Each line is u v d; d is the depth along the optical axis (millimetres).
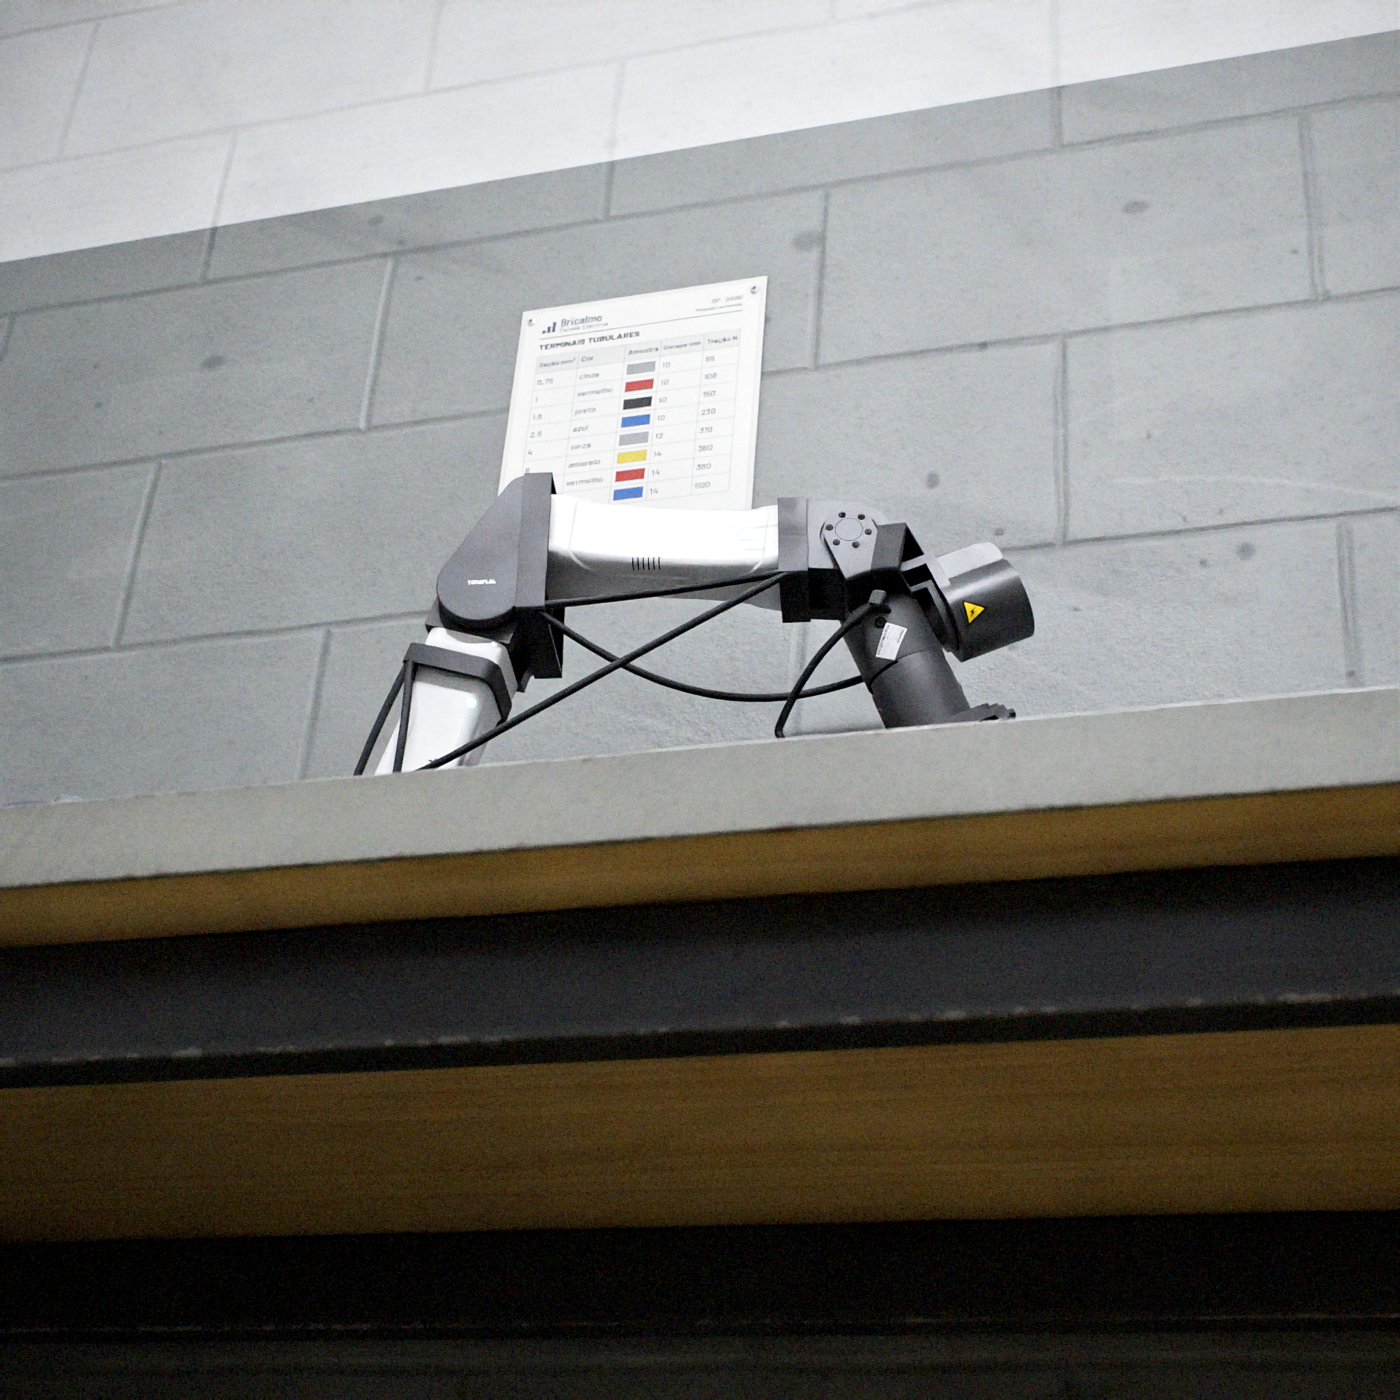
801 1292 1329
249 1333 1431
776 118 1980
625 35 2094
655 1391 1431
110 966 1036
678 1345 1441
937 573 1520
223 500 1941
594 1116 1212
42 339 2117
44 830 1010
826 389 1807
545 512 1546
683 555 1547
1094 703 1590
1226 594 1603
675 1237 1370
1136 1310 1267
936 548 1697
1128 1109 1148
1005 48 1941
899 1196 1296
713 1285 1347
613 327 1905
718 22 2065
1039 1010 892
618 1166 1283
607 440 1843
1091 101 1881
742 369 1839
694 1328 1346
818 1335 1341
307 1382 1503
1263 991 869
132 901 1006
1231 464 1658
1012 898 920
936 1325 1304
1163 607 1613
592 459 1838
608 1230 1386
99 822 1003
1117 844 892
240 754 1793
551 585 1579
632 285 1928
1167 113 1849
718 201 1949
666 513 1566
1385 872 879
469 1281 1395
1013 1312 1287
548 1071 1157
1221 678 1570
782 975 933
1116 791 864
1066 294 1784
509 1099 1198
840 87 1976
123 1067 1016
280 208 2113
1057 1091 1133
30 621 1936
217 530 1925
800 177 1935
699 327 1877
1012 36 1946
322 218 2088
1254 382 1689
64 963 1045
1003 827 886
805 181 1931
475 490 1862
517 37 2137
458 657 1507
